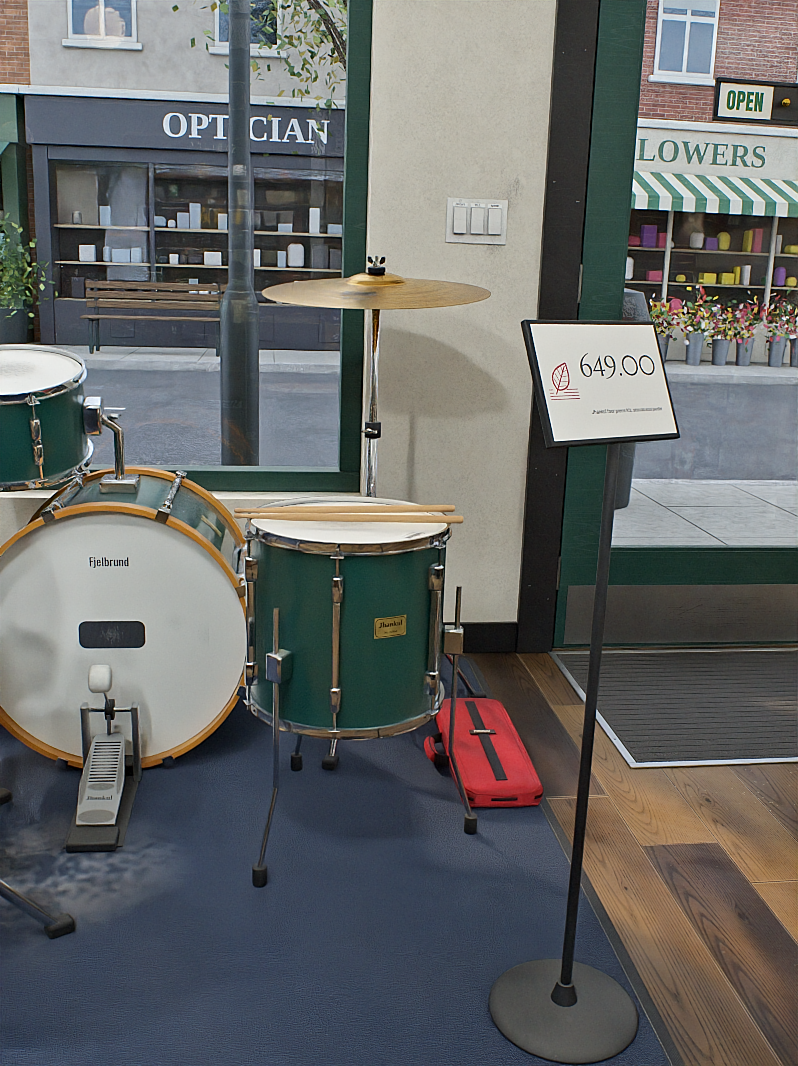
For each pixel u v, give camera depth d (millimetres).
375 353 2266
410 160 2580
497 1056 1392
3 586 2045
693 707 2584
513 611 2924
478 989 1525
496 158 2605
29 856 1826
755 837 1986
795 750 2361
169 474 2401
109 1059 1359
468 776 2087
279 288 2243
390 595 1695
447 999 1502
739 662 2907
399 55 2514
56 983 1502
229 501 2742
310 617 1695
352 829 1961
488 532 2855
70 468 2116
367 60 2591
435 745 2327
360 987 1521
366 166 2656
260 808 2025
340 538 1720
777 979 1573
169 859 1836
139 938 1614
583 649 2985
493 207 2629
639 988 1536
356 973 1552
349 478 2859
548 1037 1409
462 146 2587
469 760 2152
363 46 2582
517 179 2625
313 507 1842
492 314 2704
